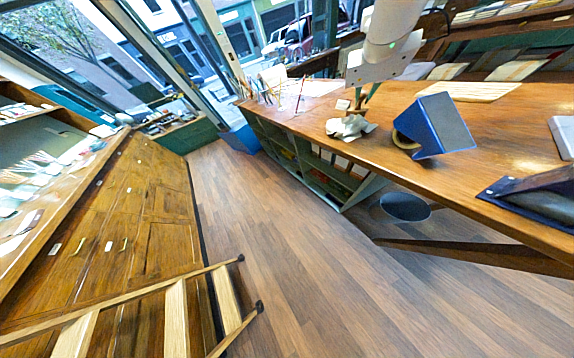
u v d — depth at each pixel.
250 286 0.897
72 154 1.147
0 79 0.965
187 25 3.343
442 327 0.610
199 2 1.608
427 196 0.261
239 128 1.555
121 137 1.275
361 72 0.281
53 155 1.028
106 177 0.887
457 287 0.674
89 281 0.518
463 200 0.222
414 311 0.658
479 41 2.054
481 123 0.316
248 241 1.106
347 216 1.040
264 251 1.022
